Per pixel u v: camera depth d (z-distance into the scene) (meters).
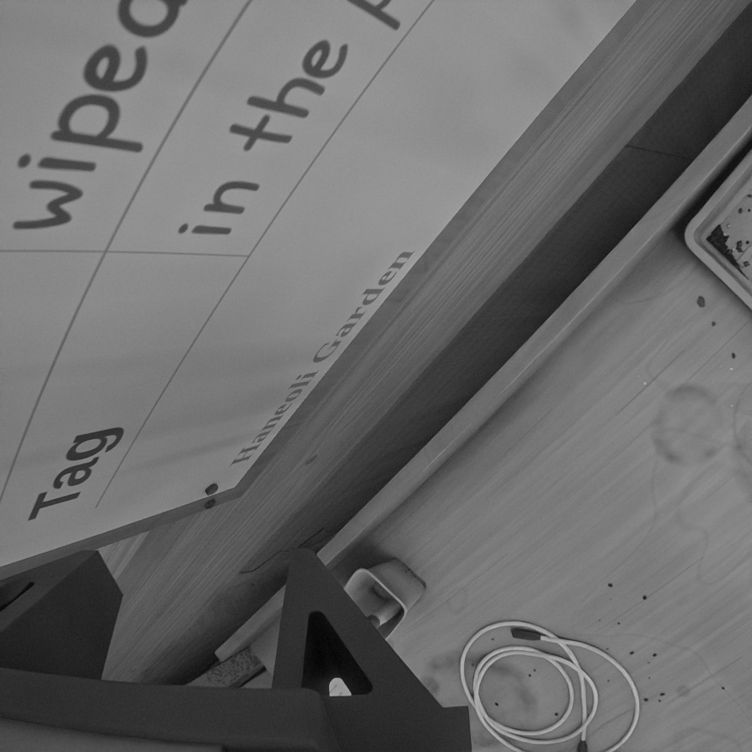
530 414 0.653
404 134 0.236
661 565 0.597
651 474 0.594
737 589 0.557
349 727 0.093
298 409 0.398
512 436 0.666
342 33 0.173
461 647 0.727
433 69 0.214
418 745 0.090
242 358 0.293
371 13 0.173
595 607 0.637
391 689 0.099
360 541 0.772
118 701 0.073
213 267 0.224
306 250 0.257
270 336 0.295
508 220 0.413
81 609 0.119
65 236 0.164
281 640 0.109
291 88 0.178
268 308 0.273
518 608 0.684
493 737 0.718
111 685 0.075
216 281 0.232
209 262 0.220
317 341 0.334
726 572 0.562
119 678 0.758
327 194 0.236
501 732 0.701
